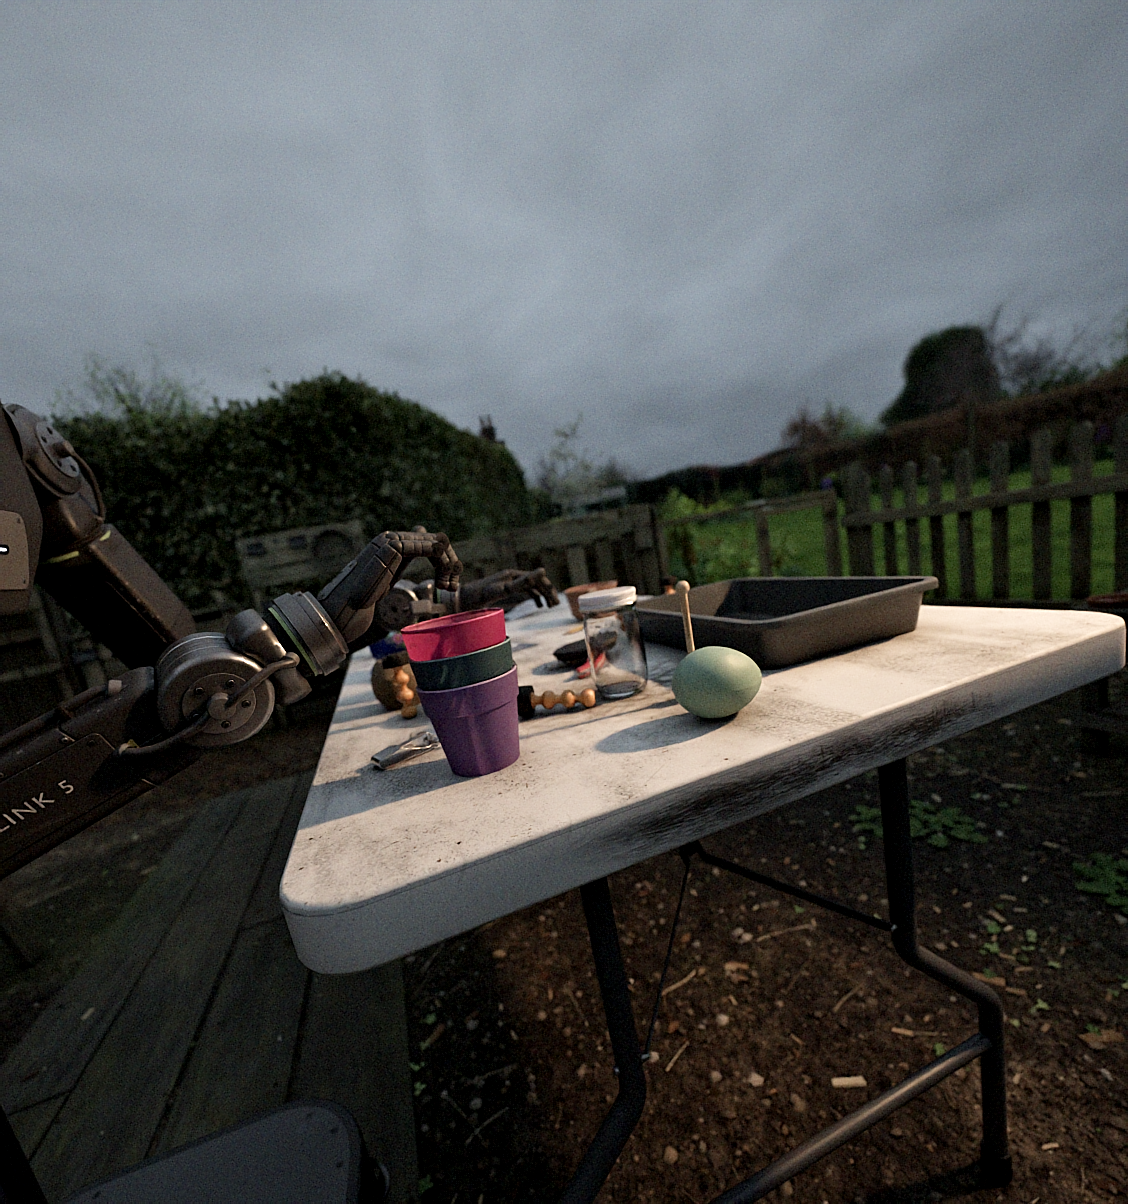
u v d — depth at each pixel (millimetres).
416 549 403
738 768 359
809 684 479
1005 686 436
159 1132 994
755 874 618
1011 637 498
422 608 667
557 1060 976
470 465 8948
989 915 1101
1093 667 471
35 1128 1049
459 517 8033
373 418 5574
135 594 619
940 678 432
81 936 1709
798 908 1223
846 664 515
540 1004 1105
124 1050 1200
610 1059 959
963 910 1130
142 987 1401
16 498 461
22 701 3607
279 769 3062
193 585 5020
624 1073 474
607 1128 484
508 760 426
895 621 568
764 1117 819
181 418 5141
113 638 639
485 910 312
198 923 1648
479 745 410
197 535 5041
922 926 1111
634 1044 471
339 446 5439
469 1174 822
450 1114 920
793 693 464
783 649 534
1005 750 1719
